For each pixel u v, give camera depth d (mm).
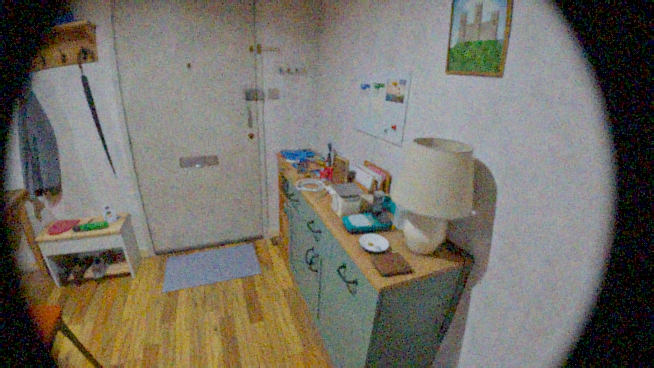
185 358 1406
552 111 637
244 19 1823
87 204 1904
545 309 693
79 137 1725
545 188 682
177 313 1696
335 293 1197
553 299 669
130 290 1847
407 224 942
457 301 1031
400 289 855
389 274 836
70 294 1736
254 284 1987
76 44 1496
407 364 1092
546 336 684
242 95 2019
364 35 1450
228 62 1898
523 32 670
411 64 1139
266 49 1952
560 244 650
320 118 2190
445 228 897
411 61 1136
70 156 1744
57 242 1663
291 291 1934
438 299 965
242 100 2032
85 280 1889
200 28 1751
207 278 2016
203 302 1801
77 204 1876
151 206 2088
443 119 1015
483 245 900
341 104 1812
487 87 818
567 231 630
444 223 891
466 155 762
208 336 1554
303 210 1503
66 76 1556
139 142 1888
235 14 1791
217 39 1815
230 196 2288
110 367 1289
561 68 591
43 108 1563
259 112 2095
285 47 1991
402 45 1174
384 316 883
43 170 1571
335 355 1282
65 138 1691
